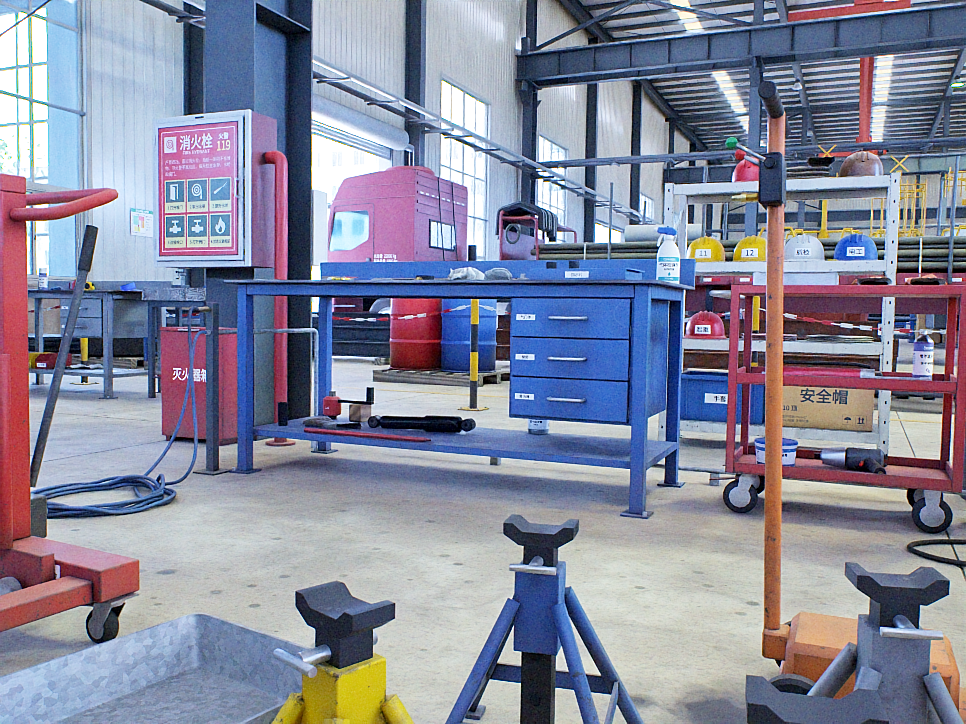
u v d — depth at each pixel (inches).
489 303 336.85
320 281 139.09
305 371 207.59
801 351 174.62
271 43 199.02
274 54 200.18
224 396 176.91
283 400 179.80
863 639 44.08
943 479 111.88
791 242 180.57
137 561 72.48
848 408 173.36
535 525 53.60
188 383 143.62
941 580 42.13
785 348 175.83
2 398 71.55
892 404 266.51
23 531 78.40
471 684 50.65
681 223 198.99
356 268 169.63
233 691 63.67
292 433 147.03
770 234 61.14
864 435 170.62
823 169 174.54
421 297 161.47
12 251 76.37
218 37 187.38
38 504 85.12
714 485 144.55
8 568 72.90
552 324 125.23
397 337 346.45
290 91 205.55
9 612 63.48
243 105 185.55
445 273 161.83
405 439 138.85
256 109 195.02
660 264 139.71
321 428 152.39
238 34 185.20
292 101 205.45
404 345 344.70
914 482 113.23
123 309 271.88
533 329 126.46
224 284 189.89
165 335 181.79
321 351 170.59
